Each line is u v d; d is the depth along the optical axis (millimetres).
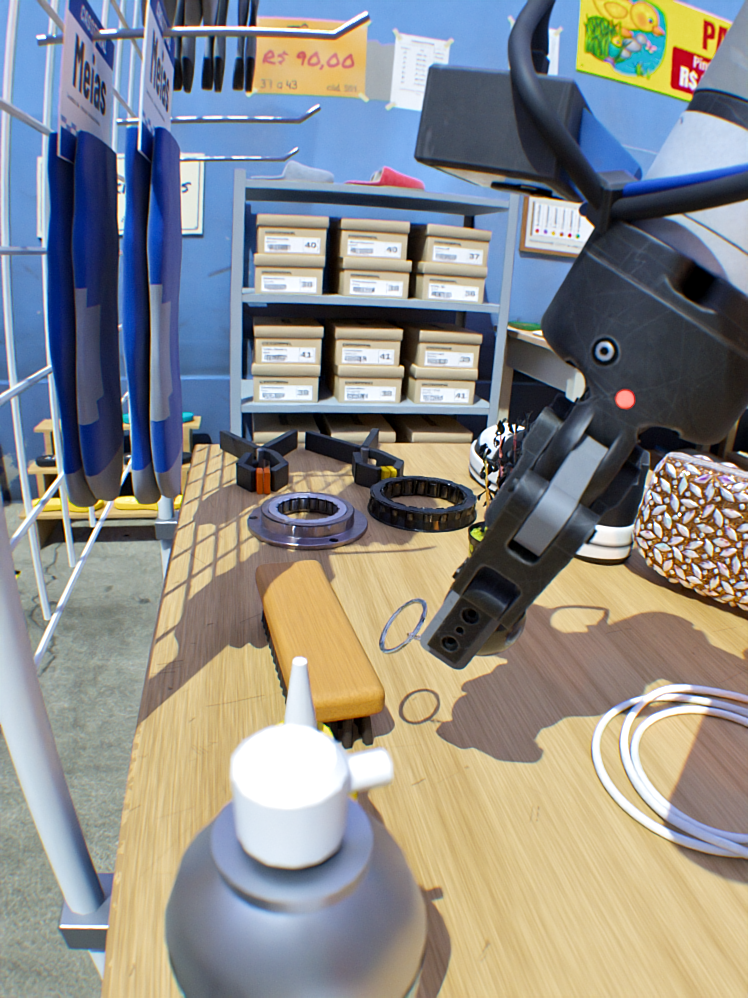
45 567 1917
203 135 2047
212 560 506
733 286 160
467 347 2116
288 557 521
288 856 88
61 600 315
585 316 181
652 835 266
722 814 276
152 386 256
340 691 298
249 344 2376
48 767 256
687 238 161
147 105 217
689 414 176
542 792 294
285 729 97
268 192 1867
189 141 2045
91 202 232
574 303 186
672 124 2355
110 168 259
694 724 343
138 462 274
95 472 268
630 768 303
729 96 146
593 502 210
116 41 1841
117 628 1641
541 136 162
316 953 86
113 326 294
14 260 2057
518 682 380
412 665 392
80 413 253
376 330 2026
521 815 279
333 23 1975
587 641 426
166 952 200
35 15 1728
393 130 2176
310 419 2271
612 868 249
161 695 344
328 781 88
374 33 2017
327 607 370
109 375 285
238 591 463
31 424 2290
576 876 245
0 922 800
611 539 529
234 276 1831
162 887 227
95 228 239
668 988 191
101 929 288
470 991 195
